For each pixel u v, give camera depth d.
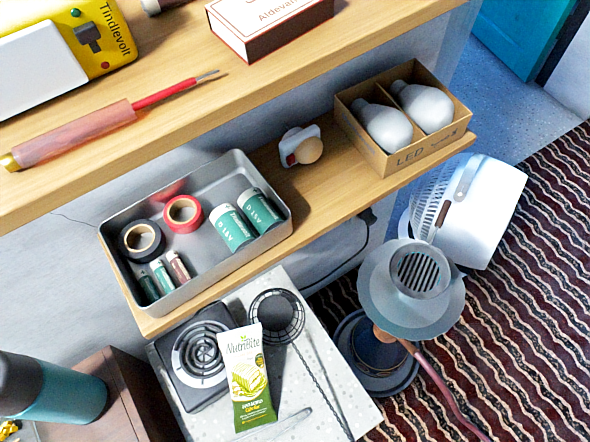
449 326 0.698
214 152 0.562
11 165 0.255
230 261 0.487
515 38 1.634
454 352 1.210
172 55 0.307
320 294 1.308
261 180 0.539
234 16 0.292
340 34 0.309
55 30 0.252
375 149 0.542
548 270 1.311
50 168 0.264
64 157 0.268
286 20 0.290
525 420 1.121
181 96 0.288
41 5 0.246
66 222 0.508
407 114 0.574
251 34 0.283
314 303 1.296
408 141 0.544
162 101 0.286
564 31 1.467
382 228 1.201
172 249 0.531
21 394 0.511
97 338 0.766
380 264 0.765
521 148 1.529
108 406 0.714
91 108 0.286
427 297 0.649
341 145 0.599
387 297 0.736
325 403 0.776
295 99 0.571
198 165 0.563
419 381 1.179
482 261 1.047
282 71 0.294
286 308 0.844
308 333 0.836
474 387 1.165
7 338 0.616
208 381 0.748
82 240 0.548
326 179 0.573
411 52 0.637
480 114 1.610
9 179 0.262
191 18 0.325
